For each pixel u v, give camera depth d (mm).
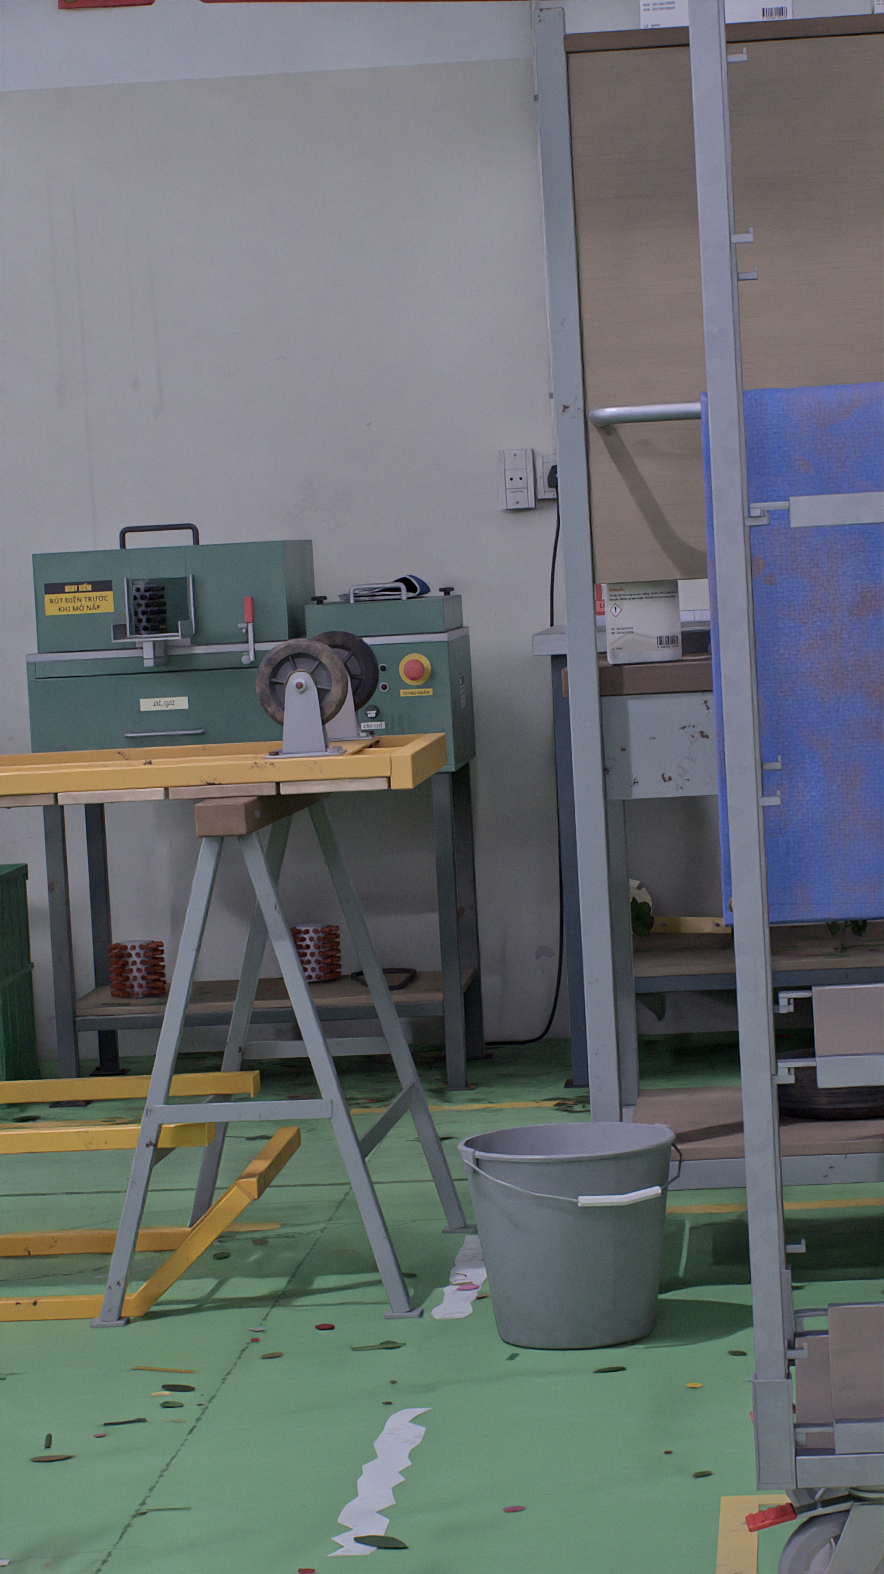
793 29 5213
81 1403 4874
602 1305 5024
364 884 8212
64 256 8178
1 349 8201
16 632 8238
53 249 8179
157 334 8172
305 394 8155
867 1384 3737
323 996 7580
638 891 8078
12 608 8235
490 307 8111
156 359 8176
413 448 8144
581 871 5310
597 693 5293
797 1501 4064
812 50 5219
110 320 8179
